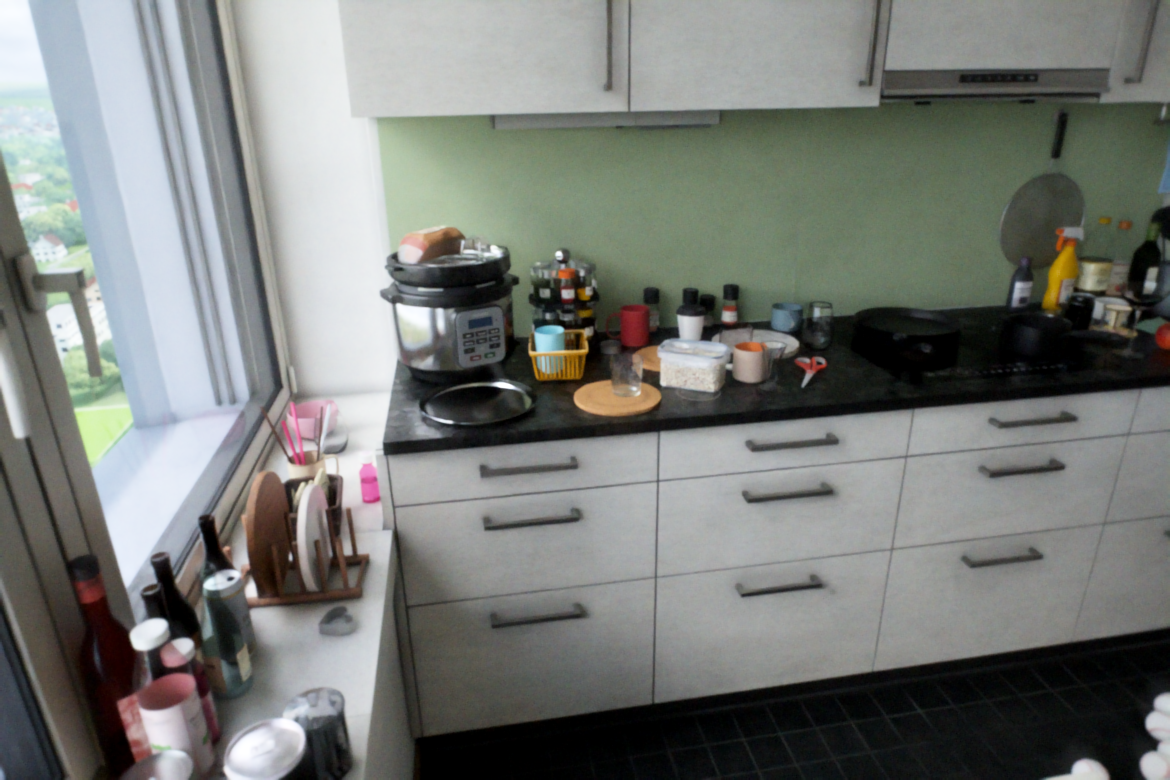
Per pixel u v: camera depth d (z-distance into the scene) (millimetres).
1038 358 1909
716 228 2139
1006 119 2168
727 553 1774
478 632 1735
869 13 1678
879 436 1728
